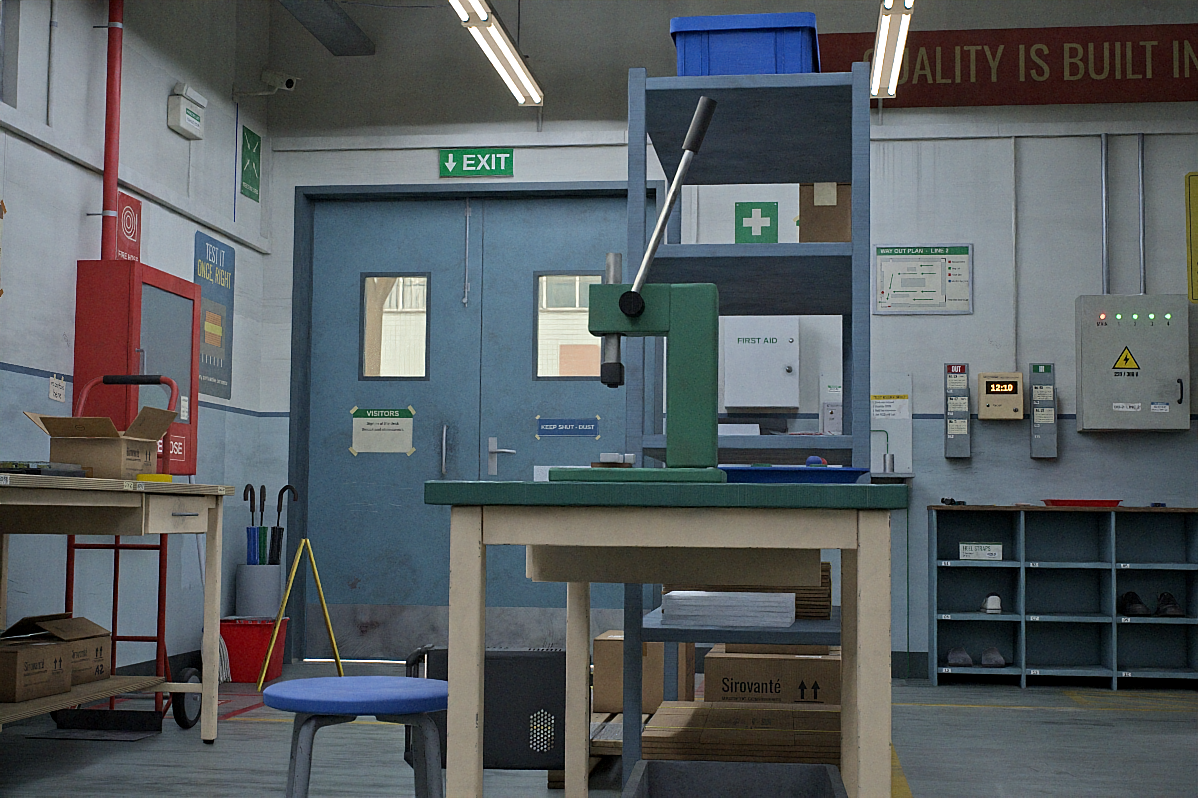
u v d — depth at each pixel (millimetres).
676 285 2147
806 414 7507
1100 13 7463
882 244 7508
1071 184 7426
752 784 2434
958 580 7350
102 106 6094
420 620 7824
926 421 7435
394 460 7897
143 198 6471
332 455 7938
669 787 2445
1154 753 5057
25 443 5498
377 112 7875
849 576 2995
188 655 6948
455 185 7795
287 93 7940
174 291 6221
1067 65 7461
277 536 7436
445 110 7832
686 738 3370
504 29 6522
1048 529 7314
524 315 7864
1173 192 7365
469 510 2059
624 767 3182
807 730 3485
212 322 7215
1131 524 7270
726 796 2436
